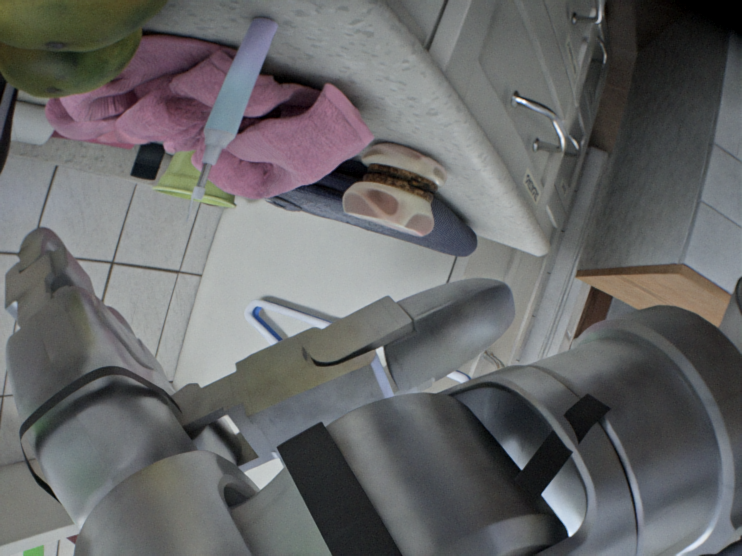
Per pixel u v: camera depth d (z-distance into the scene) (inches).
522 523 4.05
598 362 4.68
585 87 35.84
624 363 4.61
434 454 4.32
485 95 14.88
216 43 10.22
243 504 5.00
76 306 6.07
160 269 35.43
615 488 4.20
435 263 31.56
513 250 38.55
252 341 38.34
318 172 14.10
